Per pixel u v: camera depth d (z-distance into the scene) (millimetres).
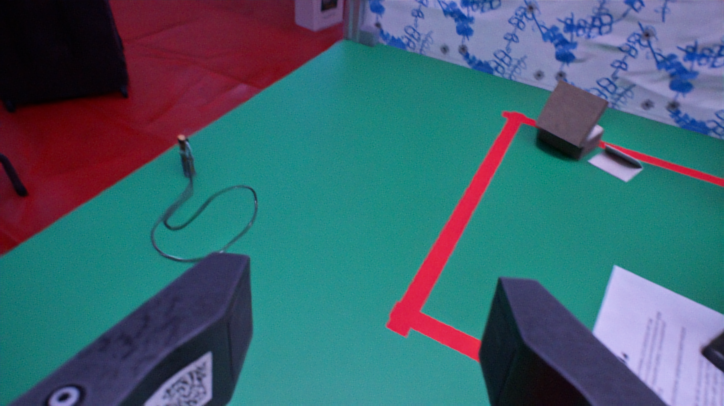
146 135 1832
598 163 582
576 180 553
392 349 362
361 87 693
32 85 1848
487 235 469
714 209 530
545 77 725
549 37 689
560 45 688
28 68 1804
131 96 2050
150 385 76
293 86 679
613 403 76
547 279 430
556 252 458
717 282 443
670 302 419
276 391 330
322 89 679
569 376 80
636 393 78
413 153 571
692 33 603
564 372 81
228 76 2262
